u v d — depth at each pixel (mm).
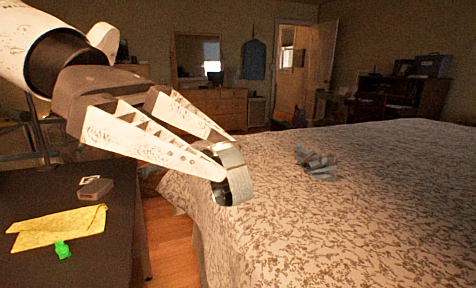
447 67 2727
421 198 713
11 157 1253
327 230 574
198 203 1030
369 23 3746
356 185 783
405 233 559
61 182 865
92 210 658
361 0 3836
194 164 177
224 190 253
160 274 1372
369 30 3759
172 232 1720
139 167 2145
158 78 4090
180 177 1225
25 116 3052
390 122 1714
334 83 4583
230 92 4107
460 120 2758
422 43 3068
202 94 3942
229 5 4122
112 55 276
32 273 485
